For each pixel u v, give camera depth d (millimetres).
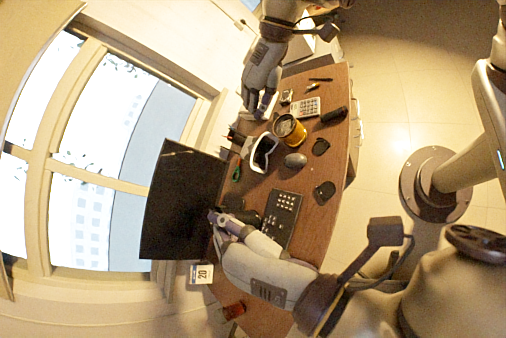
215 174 605
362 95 1042
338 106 463
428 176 488
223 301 530
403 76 762
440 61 486
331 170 424
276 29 153
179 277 674
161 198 452
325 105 505
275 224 490
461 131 395
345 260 783
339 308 63
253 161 583
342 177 392
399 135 756
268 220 513
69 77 269
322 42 674
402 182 654
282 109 672
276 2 119
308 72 621
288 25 152
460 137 400
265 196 582
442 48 448
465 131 370
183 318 653
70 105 311
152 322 482
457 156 258
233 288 522
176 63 589
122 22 327
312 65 748
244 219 484
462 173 226
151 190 426
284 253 127
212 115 775
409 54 710
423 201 521
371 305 51
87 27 247
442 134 507
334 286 78
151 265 650
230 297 512
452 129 449
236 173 768
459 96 395
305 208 447
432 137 564
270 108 712
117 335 286
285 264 111
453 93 432
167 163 465
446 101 482
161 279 663
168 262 674
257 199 607
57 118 268
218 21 699
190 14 557
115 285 438
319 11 722
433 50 521
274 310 363
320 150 469
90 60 329
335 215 371
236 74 882
